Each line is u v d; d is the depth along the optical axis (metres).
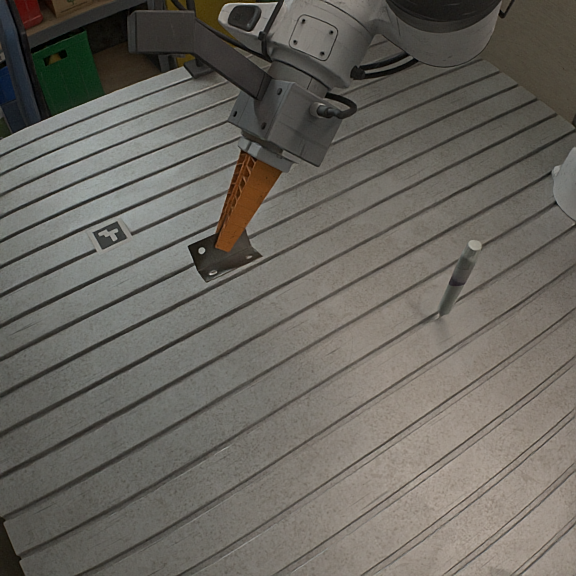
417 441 0.700
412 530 0.635
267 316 0.813
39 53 1.825
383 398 0.736
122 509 0.653
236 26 0.441
